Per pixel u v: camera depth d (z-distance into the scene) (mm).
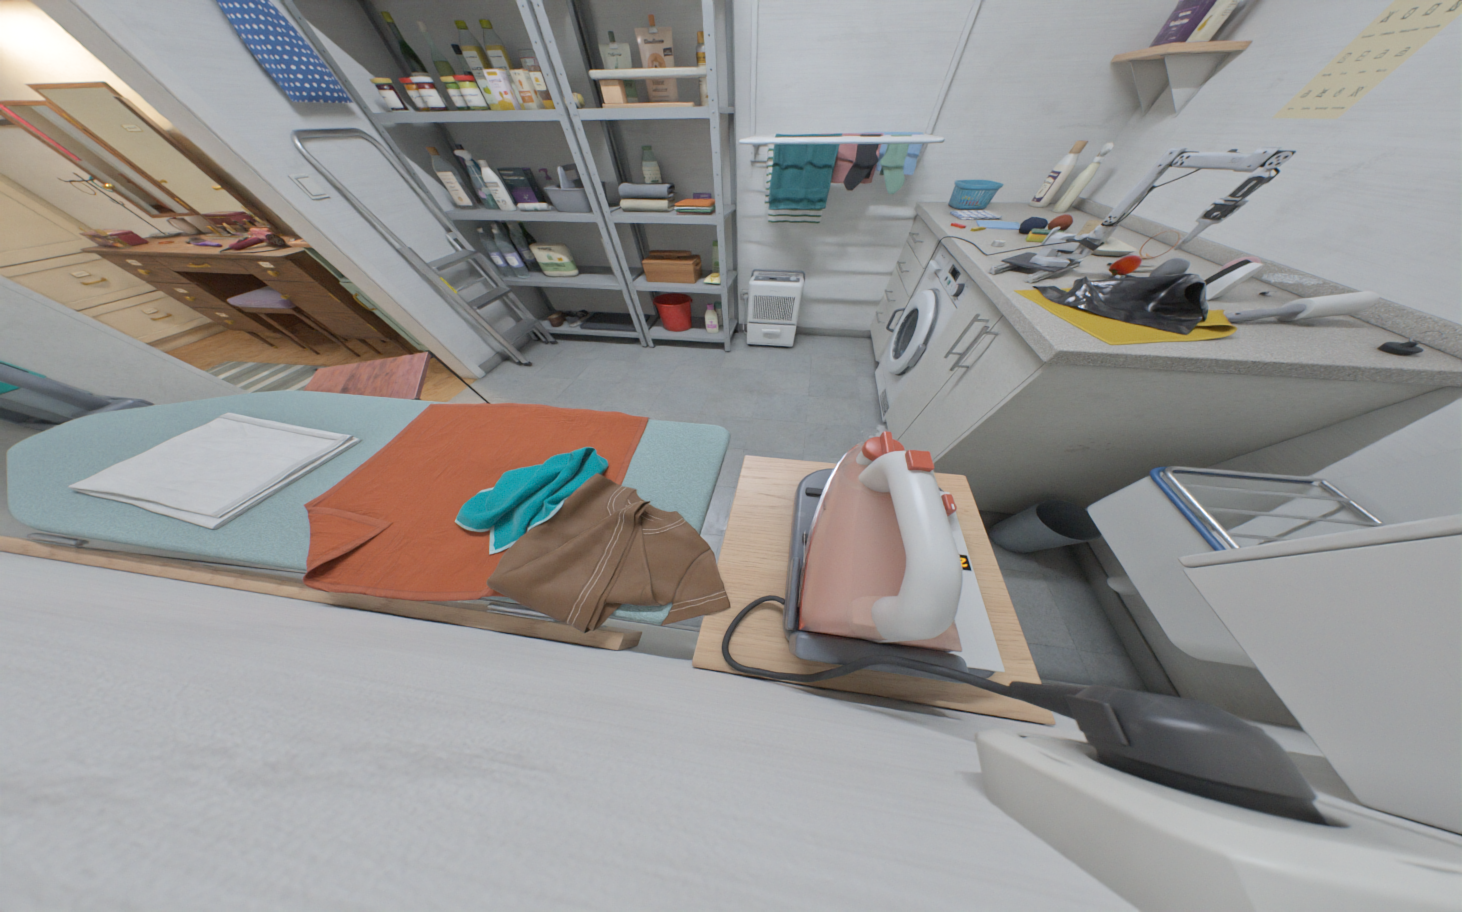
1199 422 728
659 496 399
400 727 94
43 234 1864
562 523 360
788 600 274
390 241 1490
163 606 214
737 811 77
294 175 1181
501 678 160
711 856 61
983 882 65
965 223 1274
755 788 89
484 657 201
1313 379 595
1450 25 631
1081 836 75
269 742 77
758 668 266
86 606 183
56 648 115
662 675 227
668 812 72
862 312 2176
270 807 57
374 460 446
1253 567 201
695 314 2367
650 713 140
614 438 472
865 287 2020
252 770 66
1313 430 705
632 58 1303
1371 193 688
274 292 1930
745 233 1831
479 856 53
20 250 1814
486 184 1547
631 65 1266
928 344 1279
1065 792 80
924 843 75
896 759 127
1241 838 58
